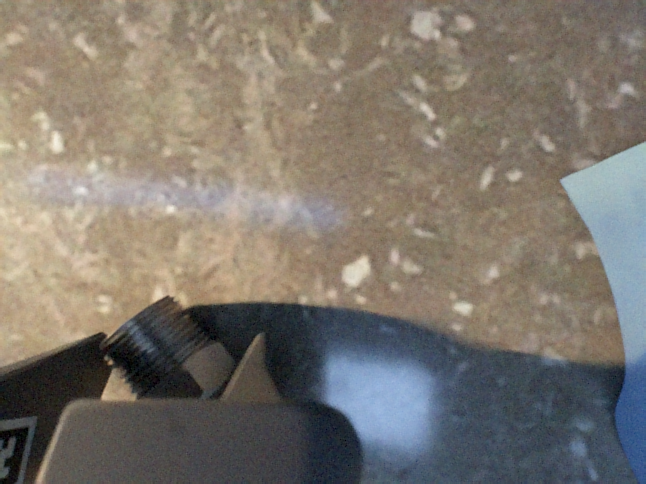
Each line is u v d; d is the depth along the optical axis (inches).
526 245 6.25
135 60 6.26
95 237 6.18
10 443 4.10
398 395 6.17
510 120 6.30
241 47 6.29
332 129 6.27
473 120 6.30
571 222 6.27
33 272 6.15
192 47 6.28
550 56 6.34
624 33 6.36
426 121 6.29
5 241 6.16
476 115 6.30
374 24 6.32
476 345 6.20
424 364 6.19
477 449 6.16
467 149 6.28
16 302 6.14
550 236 6.26
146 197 6.21
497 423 6.17
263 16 6.30
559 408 6.19
